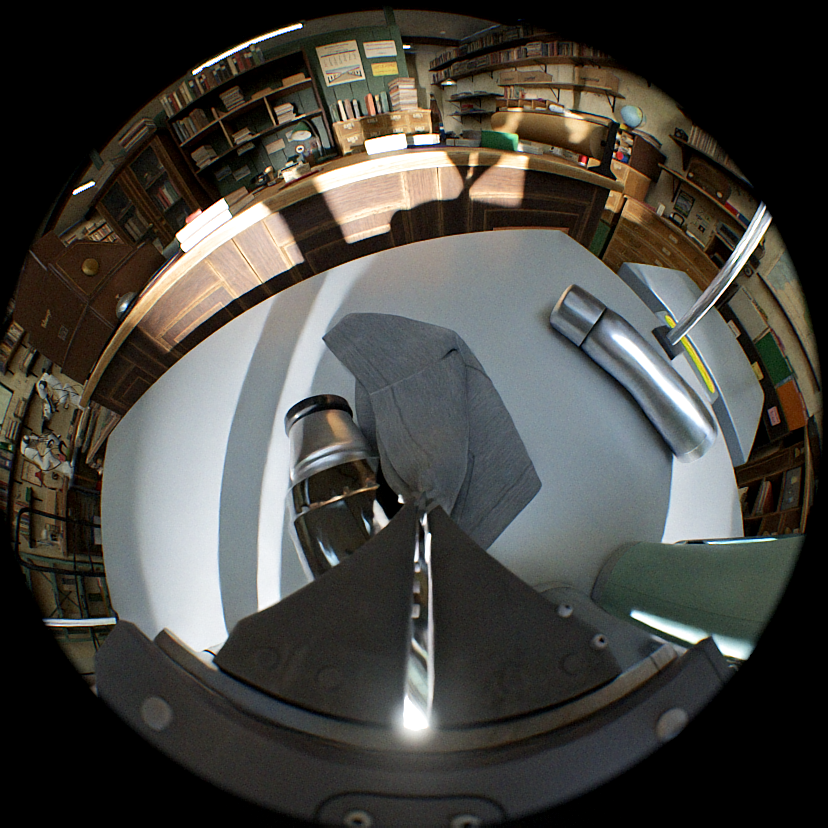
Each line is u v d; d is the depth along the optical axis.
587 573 0.136
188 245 0.239
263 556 0.181
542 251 0.304
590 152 0.194
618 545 0.138
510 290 0.267
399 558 0.053
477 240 0.329
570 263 0.287
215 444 0.240
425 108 1.682
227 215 0.237
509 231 0.340
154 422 0.290
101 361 0.243
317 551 0.100
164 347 0.391
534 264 0.289
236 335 0.319
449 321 0.256
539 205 0.378
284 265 0.397
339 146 0.844
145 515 0.215
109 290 0.187
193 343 0.443
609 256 1.159
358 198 0.316
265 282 0.412
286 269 0.408
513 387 0.214
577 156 0.784
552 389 0.207
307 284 0.336
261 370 0.272
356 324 0.254
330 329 0.278
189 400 0.284
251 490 0.210
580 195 0.325
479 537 0.165
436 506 0.083
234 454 0.230
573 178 0.278
